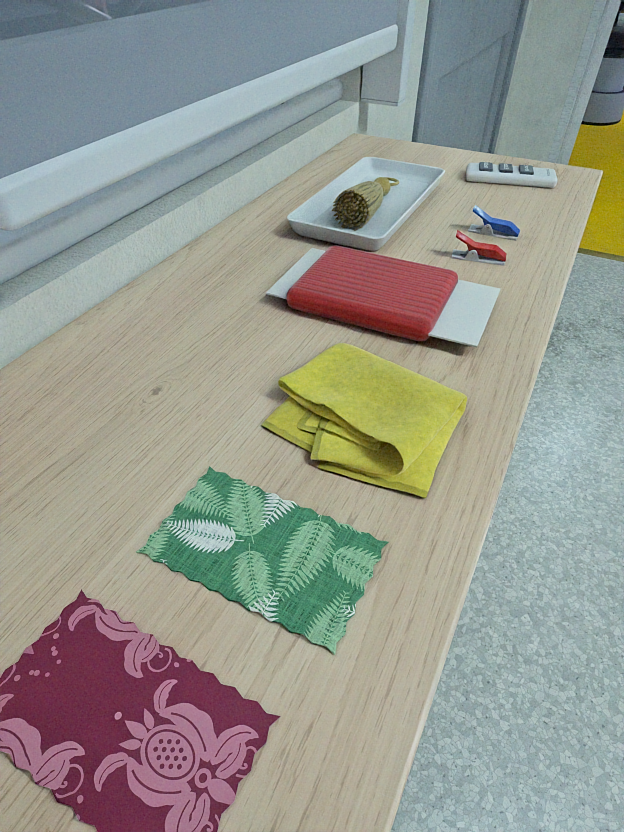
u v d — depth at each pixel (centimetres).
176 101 44.6
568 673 108.4
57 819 21.9
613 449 153.3
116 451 36.9
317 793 22.6
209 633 27.6
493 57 167.0
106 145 39.3
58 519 32.8
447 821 90.8
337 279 49.7
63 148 36.6
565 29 191.0
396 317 45.4
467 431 38.2
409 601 28.8
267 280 54.0
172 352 45.2
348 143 85.8
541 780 95.0
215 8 45.2
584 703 104.2
